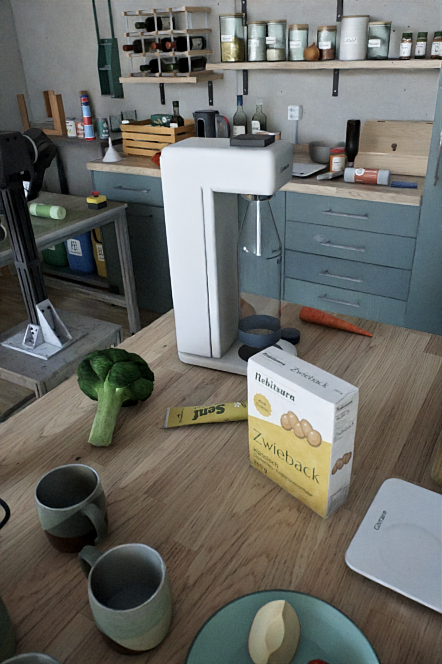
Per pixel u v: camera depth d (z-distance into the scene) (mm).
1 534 700
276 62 2481
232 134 3045
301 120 2795
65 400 960
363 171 2210
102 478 784
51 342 1999
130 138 2936
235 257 1000
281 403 684
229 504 731
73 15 3263
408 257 2217
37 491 662
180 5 2868
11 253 2167
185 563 651
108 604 594
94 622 588
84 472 702
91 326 2140
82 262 3641
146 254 3020
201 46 2824
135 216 2878
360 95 2583
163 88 3145
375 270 2322
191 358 1034
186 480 774
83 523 646
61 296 3542
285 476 736
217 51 2873
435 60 2135
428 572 606
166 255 2941
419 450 809
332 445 639
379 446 821
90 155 3698
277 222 2477
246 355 1029
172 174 874
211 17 2807
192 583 626
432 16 2282
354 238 2308
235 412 871
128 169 2764
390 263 2271
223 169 834
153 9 2690
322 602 577
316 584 619
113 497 751
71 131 3209
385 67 2243
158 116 3014
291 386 656
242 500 737
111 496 752
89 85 3435
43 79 3622
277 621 543
